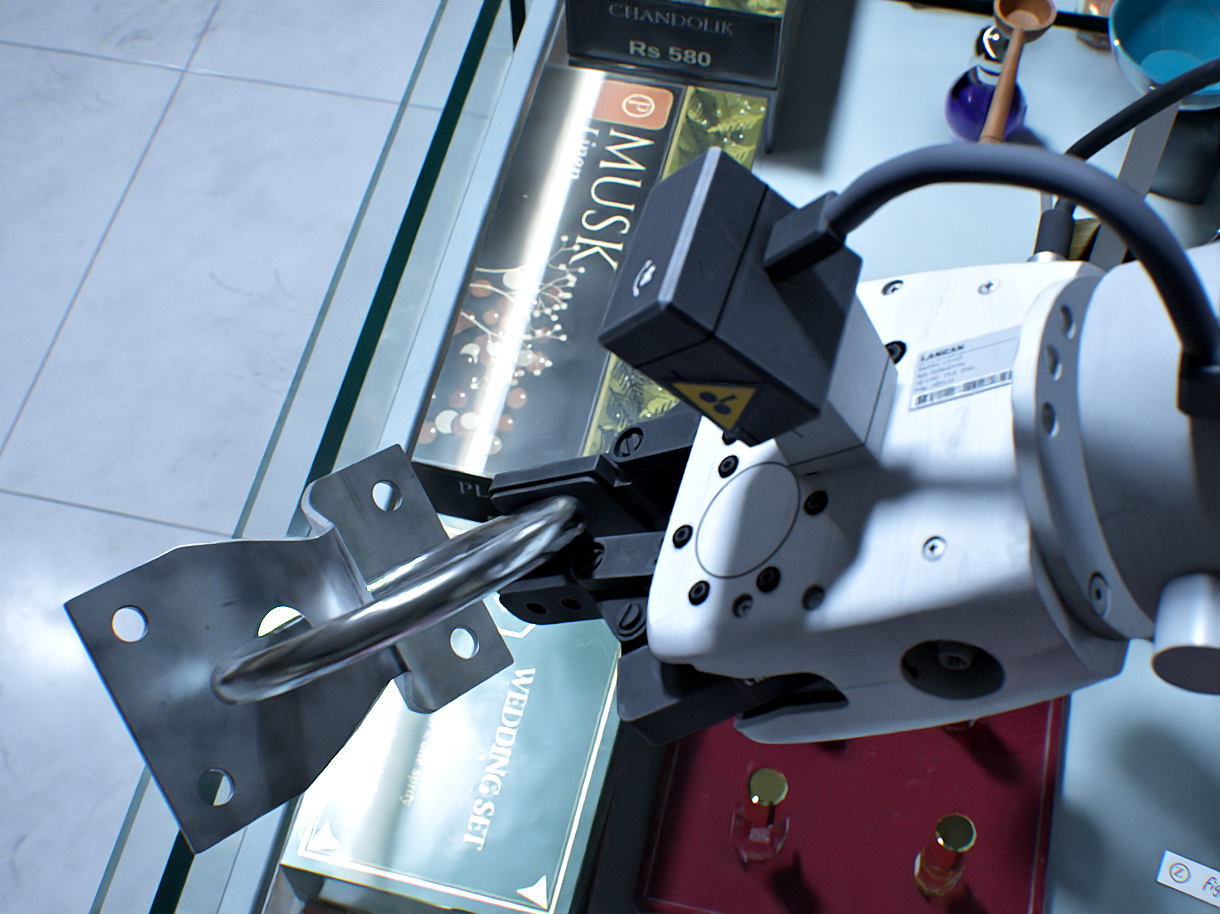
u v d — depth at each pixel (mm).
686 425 421
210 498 1743
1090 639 335
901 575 336
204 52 2080
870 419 353
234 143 1999
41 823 1561
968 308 367
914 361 365
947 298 374
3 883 1531
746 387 329
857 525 349
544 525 391
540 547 387
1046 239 394
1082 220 696
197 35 2095
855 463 357
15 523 1730
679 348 325
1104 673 338
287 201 1951
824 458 358
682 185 338
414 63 2063
